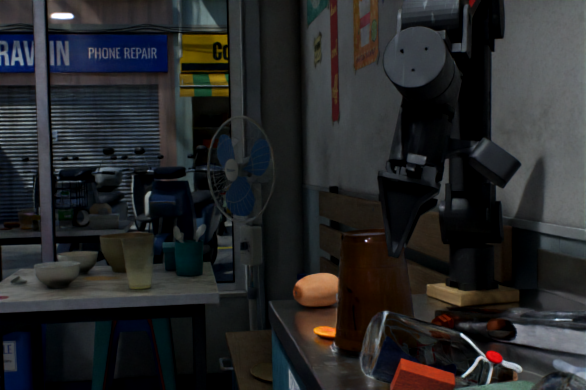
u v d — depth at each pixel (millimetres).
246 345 2517
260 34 3410
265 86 3425
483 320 809
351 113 2432
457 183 1004
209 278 2088
